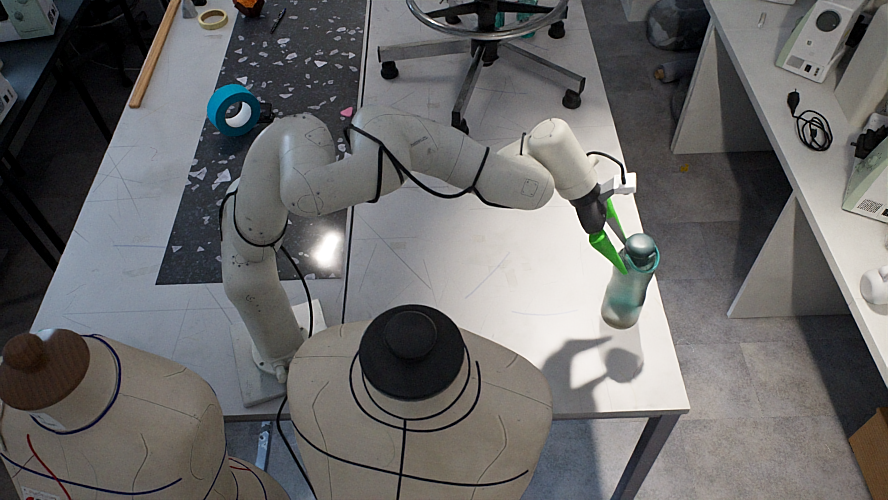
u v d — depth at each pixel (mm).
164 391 883
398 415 777
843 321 2589
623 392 1350
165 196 1739
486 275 1544
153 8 3960
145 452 862
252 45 2142
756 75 2370
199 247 1626
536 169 1053
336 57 2086
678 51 3690
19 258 2936
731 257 2799
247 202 1042
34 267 2901
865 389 2410
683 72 3470
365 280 1548
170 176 1785
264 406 1360
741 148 3165
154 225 1678
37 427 866
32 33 2646
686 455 2284
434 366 729
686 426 2348
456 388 770
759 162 3138
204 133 1886
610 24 3874
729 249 2826
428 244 1608
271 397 1361
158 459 866
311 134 1002
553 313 1473
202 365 1424
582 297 1497
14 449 900
